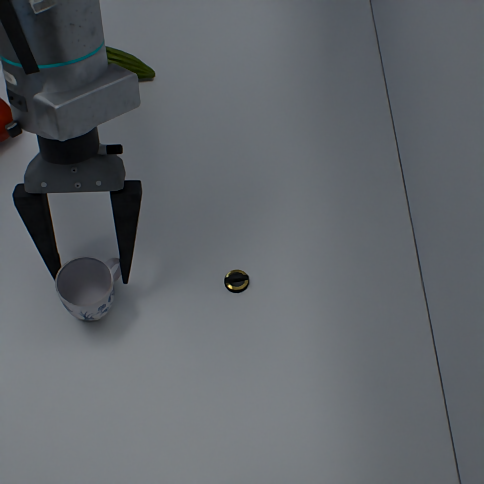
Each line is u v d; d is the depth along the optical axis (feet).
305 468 3.322
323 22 4.359
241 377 3.492
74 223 3.823
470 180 2.944
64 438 3.378
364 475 3.310
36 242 3.408
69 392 3.464
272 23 4.357
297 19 4.369
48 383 3.482
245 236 3.792
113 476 3.309
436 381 3.483
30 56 2.856
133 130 4.054
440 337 3.460
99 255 3.749
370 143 4.019
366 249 3.762
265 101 4.131
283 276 3.702
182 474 3.312
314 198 3.881
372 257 3.743
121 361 3.524
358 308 3.632
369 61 4.243
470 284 3.016
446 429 3.392
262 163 3.968
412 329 3.588
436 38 3.254
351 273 3.708
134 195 3.275
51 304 3.642
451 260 3.235
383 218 3.833
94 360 3.527
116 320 3.608
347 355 3.535
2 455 3.347
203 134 4.043
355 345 3.555
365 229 3.807
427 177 3.510
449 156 3.178
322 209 3.855
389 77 4.096
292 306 3.637
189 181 3.924
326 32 4.329
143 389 3.469
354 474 3.312
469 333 3.064
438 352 3.505
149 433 3.386
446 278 3.319
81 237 3.791
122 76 2.992
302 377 3.492
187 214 3.844
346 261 3.735
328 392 3.463
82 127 2.946
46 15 2.787
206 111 4.105
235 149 4.004
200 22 4.360
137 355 3.536
